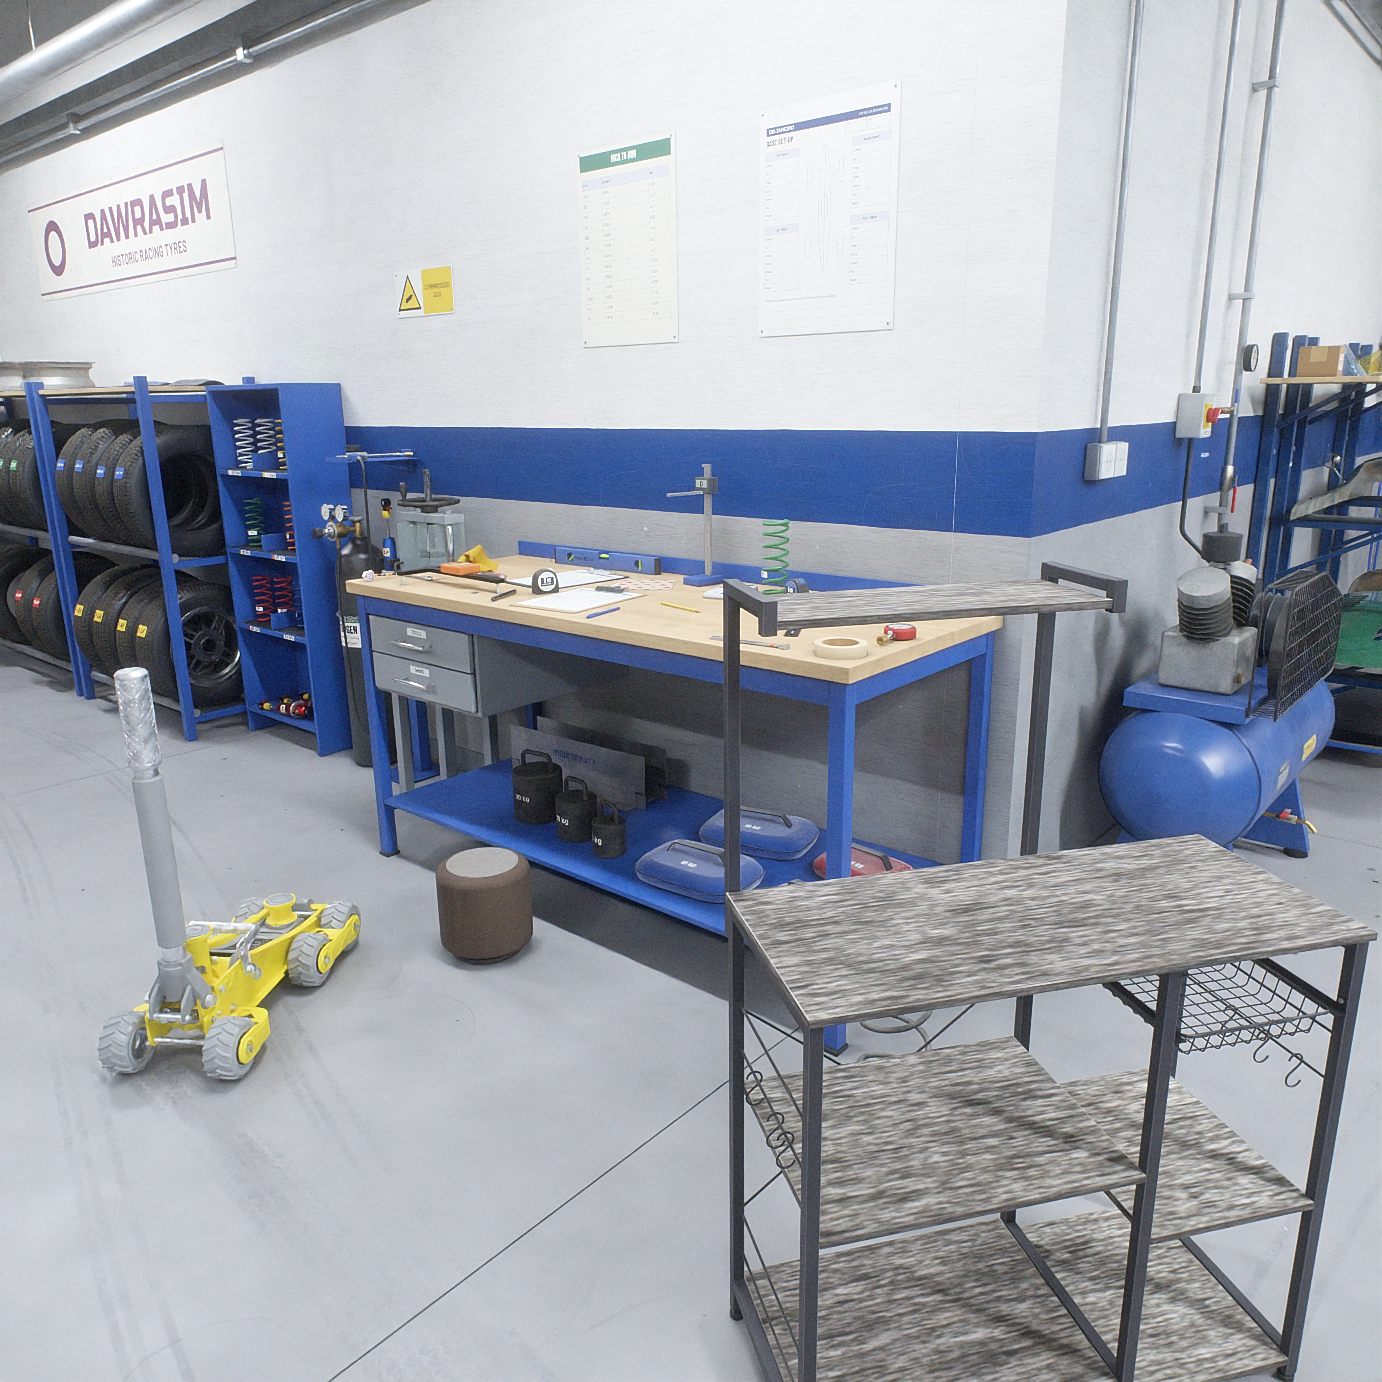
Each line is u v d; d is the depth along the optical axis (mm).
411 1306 1754
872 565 2865
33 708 5283
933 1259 1735
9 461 5323
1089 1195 1975
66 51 4472
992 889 1534
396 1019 2571
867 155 2629
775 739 3209
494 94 3408
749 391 3007
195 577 5157
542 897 3192
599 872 2883
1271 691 2712
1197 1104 1720
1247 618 3044
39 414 5052
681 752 3477
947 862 2906
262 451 4465
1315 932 1399
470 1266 1833
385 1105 2257
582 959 2835
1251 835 3471
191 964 2351
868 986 1287
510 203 3462
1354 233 4582
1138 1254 1451
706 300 3038
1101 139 2510
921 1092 1592
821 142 2702
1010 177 2420
